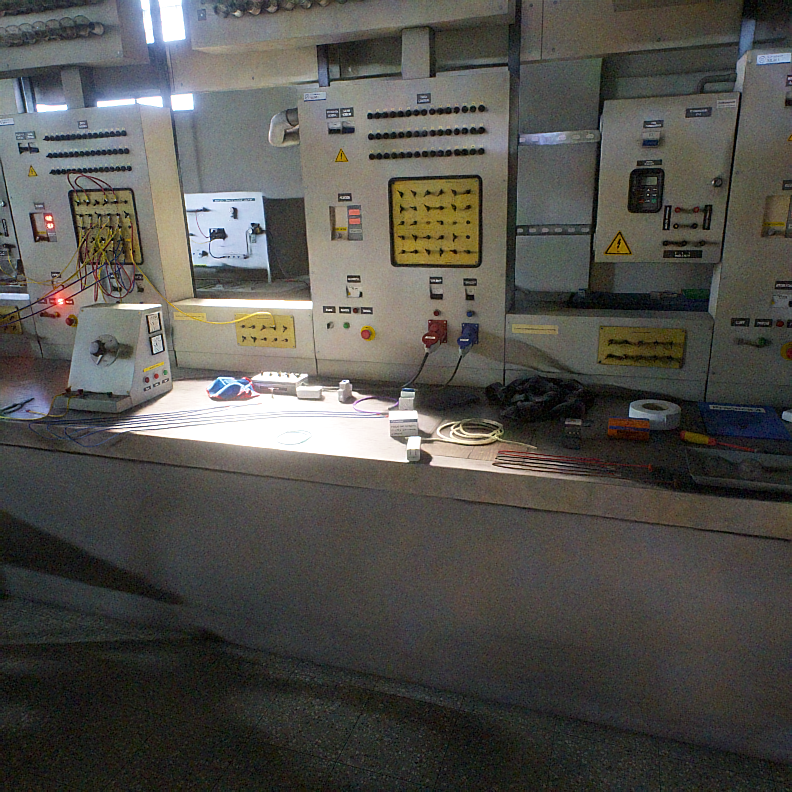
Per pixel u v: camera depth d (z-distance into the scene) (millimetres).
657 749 1927
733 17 2151
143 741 2013
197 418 2305
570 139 2415
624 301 4580
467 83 2238
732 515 1630
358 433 2118
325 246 2586
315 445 2030
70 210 2925
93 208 2886
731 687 1846
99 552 2516
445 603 2072
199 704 2152
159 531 2379
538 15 2329
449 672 2150
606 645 1933
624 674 1943
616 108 2117
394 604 2138
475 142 2287
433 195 2393
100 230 2860
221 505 2247
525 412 2181
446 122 2298
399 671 2217
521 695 2086
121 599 2557
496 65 2476
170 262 2912
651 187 2167
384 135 2374
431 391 2530
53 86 3050
